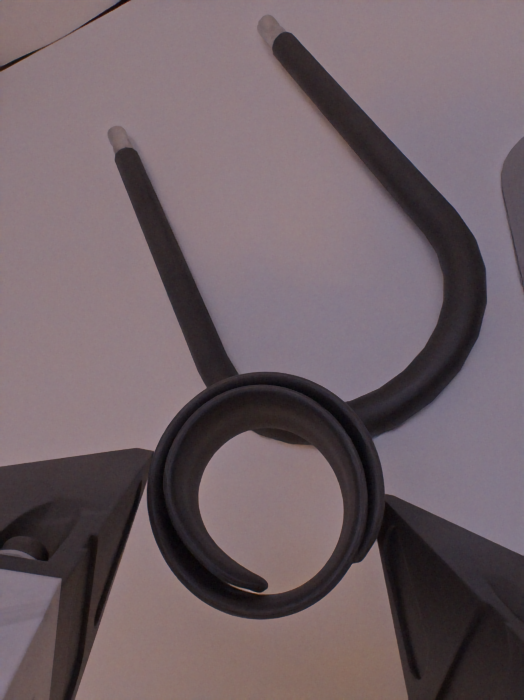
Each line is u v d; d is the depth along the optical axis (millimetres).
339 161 266
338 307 232
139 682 200
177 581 210
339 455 108
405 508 111
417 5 290
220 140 310
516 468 179
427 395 189
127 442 248
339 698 172
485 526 175
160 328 269
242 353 242
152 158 329
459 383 197
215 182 297
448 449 190
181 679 194
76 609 68
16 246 349
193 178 306
